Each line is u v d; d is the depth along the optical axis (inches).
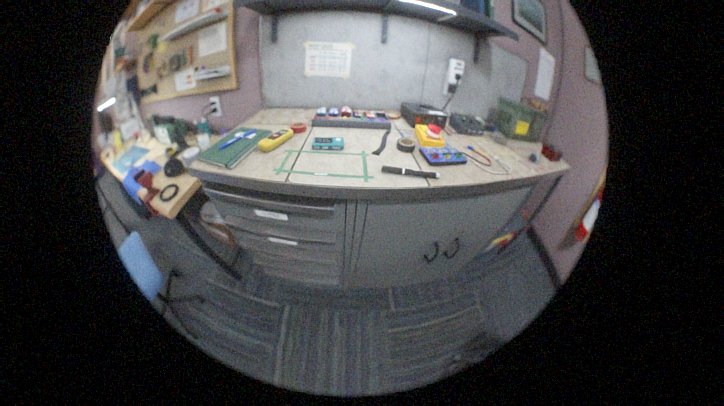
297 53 26.51
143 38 18.19
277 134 18.26
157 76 24.44
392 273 24.08
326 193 12.99
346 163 15.65
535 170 13.94
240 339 12.41
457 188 12.93
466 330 14.59
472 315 17.79
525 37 21.42
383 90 29.49
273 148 17.00
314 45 25.94
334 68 27.81
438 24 23.45
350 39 25.53
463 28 23.46
